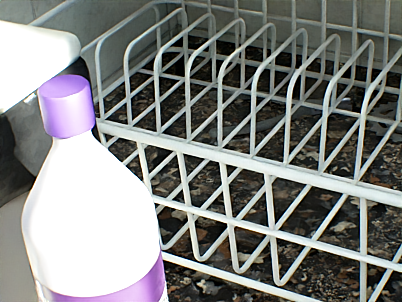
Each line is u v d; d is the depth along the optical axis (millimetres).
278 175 493
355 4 743
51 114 378
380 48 834
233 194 690
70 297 408
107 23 837
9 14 713
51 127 382
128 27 870
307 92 771
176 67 861
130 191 405
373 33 748
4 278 496
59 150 392
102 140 559
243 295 589
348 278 593
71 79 387
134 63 895
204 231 652
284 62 876
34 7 740
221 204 680
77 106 377
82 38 808
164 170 727
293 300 549
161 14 918
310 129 763
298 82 837
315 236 598
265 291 558
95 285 403
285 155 676
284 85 835
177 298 592
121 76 879
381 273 594
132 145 765
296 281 596
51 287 411
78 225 391
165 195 696
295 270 606
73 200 391
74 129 382
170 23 939
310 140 747
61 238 393
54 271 402
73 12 787
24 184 480
